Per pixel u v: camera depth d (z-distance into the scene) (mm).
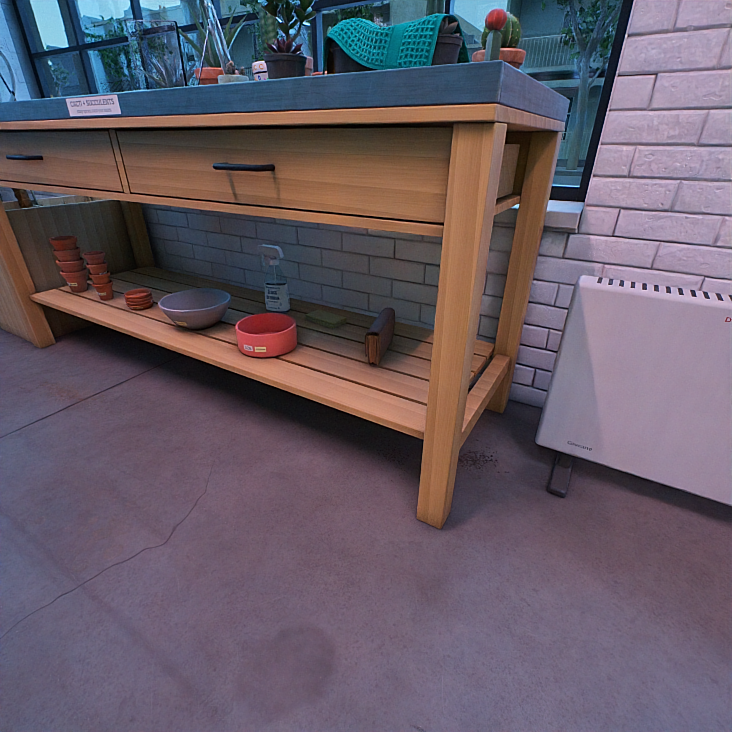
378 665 675
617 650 697
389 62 638
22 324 1717
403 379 1054
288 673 664
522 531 910
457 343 703
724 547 876
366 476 1057
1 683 650
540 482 1041
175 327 1340
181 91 775
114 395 1387
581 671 669
